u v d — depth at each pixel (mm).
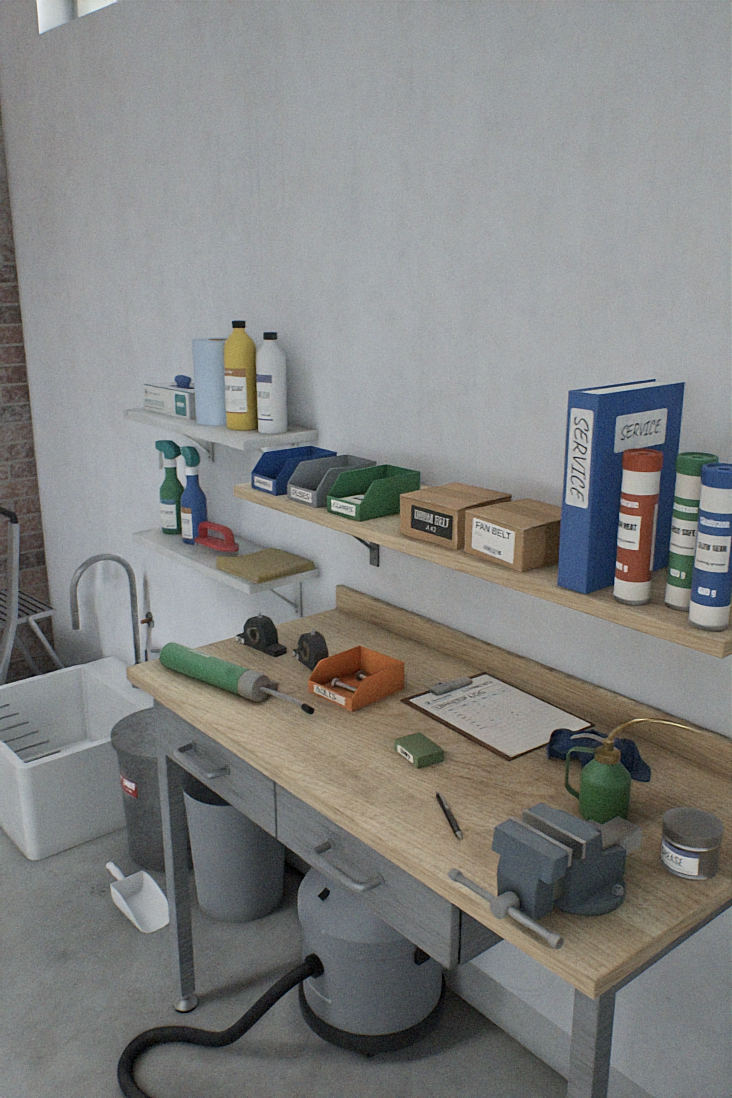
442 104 1946
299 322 2437
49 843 2998
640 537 1410
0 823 3151
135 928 2691
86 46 3005
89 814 3065
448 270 2017
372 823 1559
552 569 1603
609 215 1700
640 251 1667
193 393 2605
